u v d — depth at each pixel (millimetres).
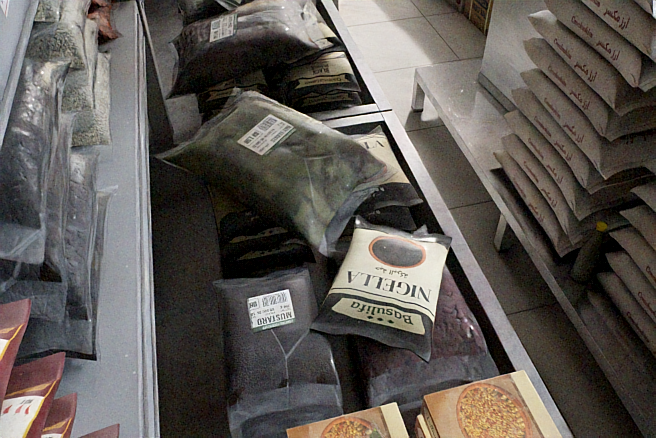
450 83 2217
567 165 1530
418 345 534
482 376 599
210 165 655
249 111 698
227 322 559
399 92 2511
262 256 728
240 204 682
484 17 2812
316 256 793
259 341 541
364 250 589
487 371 636
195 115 1028
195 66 811
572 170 1487
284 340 542
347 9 3069
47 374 238
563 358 1587
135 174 454
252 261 726
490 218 1968
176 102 1058
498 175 1841
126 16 643
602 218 1544
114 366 335
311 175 646
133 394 322
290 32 814
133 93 534
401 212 726
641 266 1346
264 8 859
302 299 575
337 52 918
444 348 568
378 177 709
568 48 1417
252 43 808
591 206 1485
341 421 480
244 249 699
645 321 1371
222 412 637
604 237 1611
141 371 334
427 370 595
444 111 2088
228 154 657
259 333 547
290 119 696
